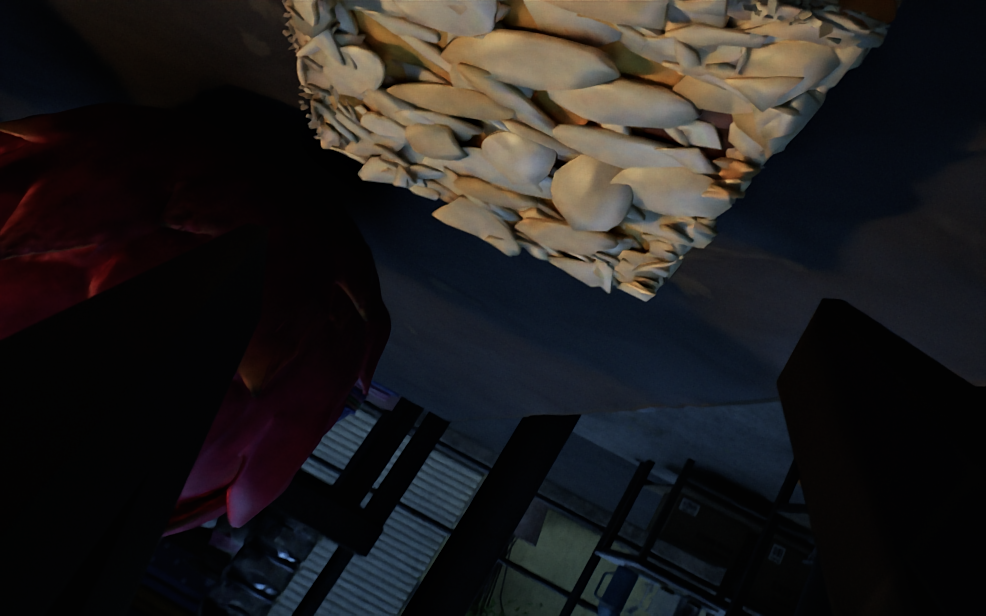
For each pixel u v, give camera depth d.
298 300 0.164
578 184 0.105
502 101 0.099
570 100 0.093
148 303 0.051
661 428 3.822
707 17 0.071
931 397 0.053
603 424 4.347
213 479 0.171
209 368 0.057
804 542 3.965
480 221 0.131
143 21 0.179
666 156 0.095
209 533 3.145
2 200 0.160
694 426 3.516
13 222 0.154
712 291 0.159
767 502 4.122
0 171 0.164
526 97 0.097
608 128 0.095
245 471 0.169
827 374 0.062
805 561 2.852
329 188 0.219
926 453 0.051
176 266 0.056
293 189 0.182
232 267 0.057
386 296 0.299
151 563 2.211
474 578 0.796
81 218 0.156
